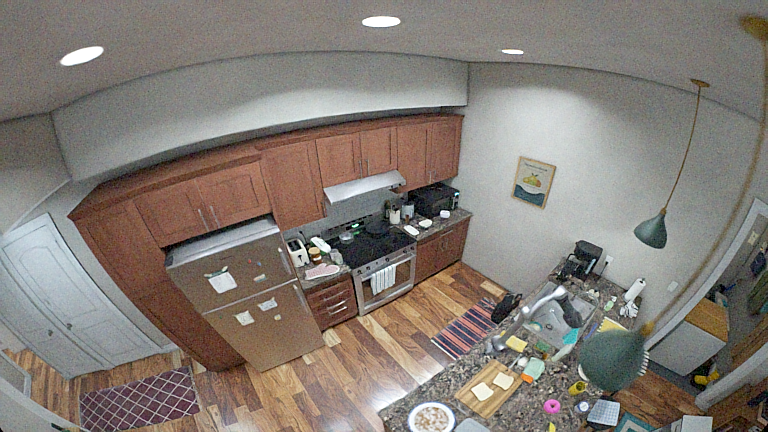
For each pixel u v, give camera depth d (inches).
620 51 26.13
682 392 37.20
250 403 66.02
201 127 50.32
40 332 34.00
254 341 69.51
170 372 70.24
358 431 59.94
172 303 54.32
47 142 23.13
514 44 42.99
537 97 73.28
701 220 38.65
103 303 55.97
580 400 36.79
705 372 37.02
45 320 36.58
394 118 91.86
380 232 107.79
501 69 78.97
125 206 39.22
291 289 69.40
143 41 17.80
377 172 90.92
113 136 37.31
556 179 79.68
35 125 18.14
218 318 58.35
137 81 35.61
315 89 62.59
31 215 31.32
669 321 49.28
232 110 52.98
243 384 73.02
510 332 49.88
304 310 73.27
